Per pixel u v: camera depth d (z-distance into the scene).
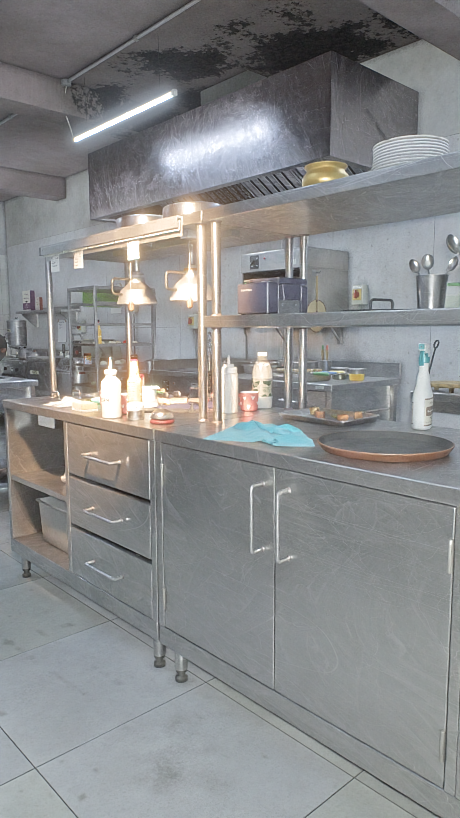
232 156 3.792
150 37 3.671
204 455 1.798
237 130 3.740
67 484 2.453
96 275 6.700
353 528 1.420
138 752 1.709
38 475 2.856
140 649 2.263
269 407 2.478
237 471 1.698
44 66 4.064
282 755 1.694
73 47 3.795
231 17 3.441
